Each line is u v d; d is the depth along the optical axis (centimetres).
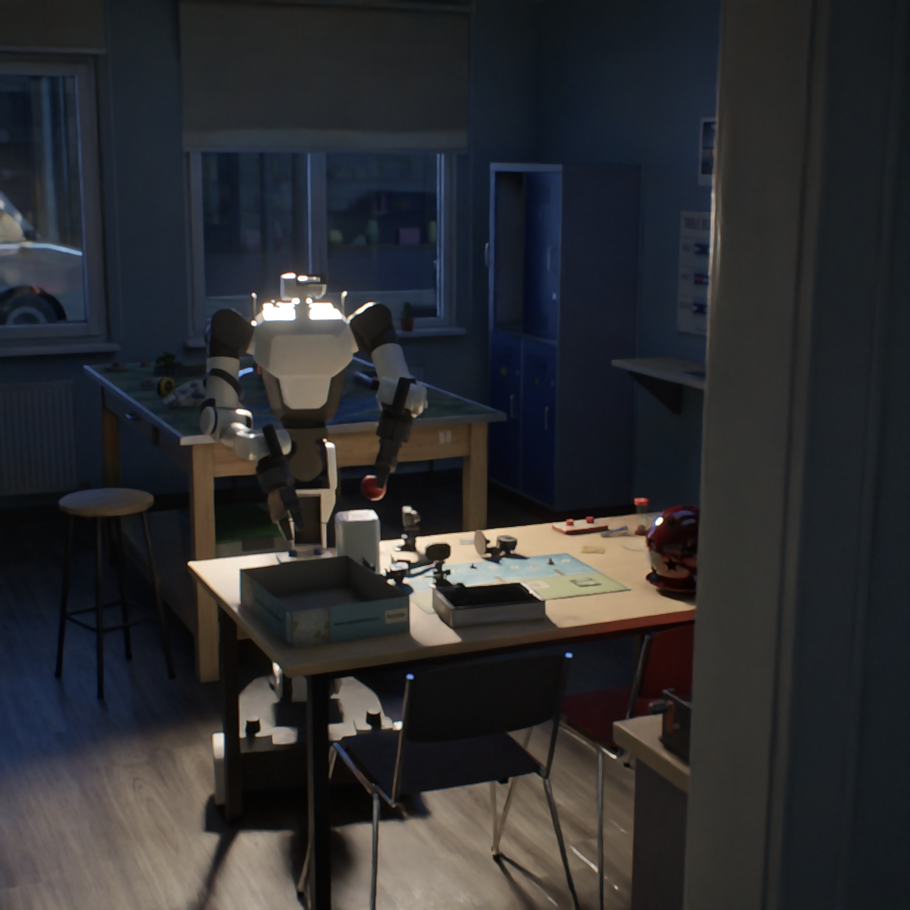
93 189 720.1
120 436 746.6
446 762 340.5
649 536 370.9
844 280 160.5
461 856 391.3
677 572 365.4
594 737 366.7
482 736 320.0
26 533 719.9
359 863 387.1
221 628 396.6
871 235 160.9
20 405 717.6
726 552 176.4
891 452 170.5
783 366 163.0
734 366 171.7
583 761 453.4
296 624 327.3
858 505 167.7
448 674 307.7
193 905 364.8
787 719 168.8
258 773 415.8
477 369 823.3
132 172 723.1
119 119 715.5
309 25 734.8
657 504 726.9
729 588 176.4
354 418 528.8
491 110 796.0
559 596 367.6
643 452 735.1
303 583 369.1
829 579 168.0
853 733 173.3
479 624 345.4
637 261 720.4
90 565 664.9
